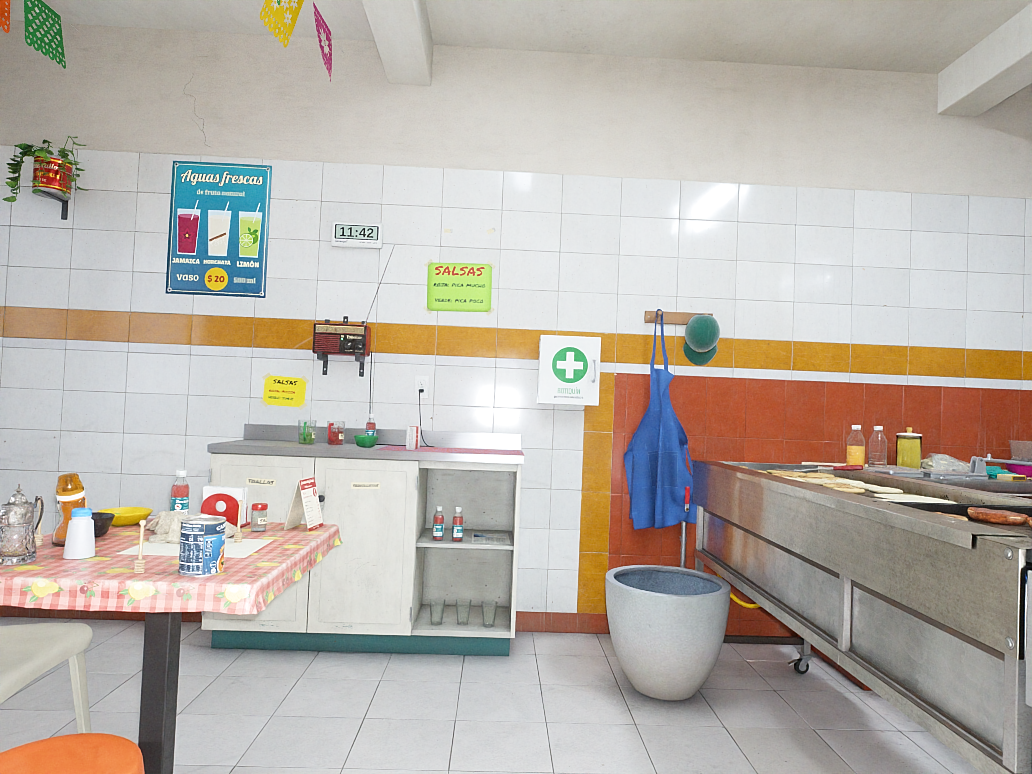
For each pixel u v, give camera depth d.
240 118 3.348
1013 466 3.102
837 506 1.686
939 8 2.934
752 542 2.347
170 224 3.311
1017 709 1.122
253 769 1.987
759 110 3.443
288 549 1.648
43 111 3.315
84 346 3.283
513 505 3.270
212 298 3.311
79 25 3.333
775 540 2.062
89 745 1.258
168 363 3.295
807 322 3.413
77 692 1.917
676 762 2.124
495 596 3.312
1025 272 3.460
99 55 3.333
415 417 3.330
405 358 3.336
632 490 3.285
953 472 2.914
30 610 3.238
